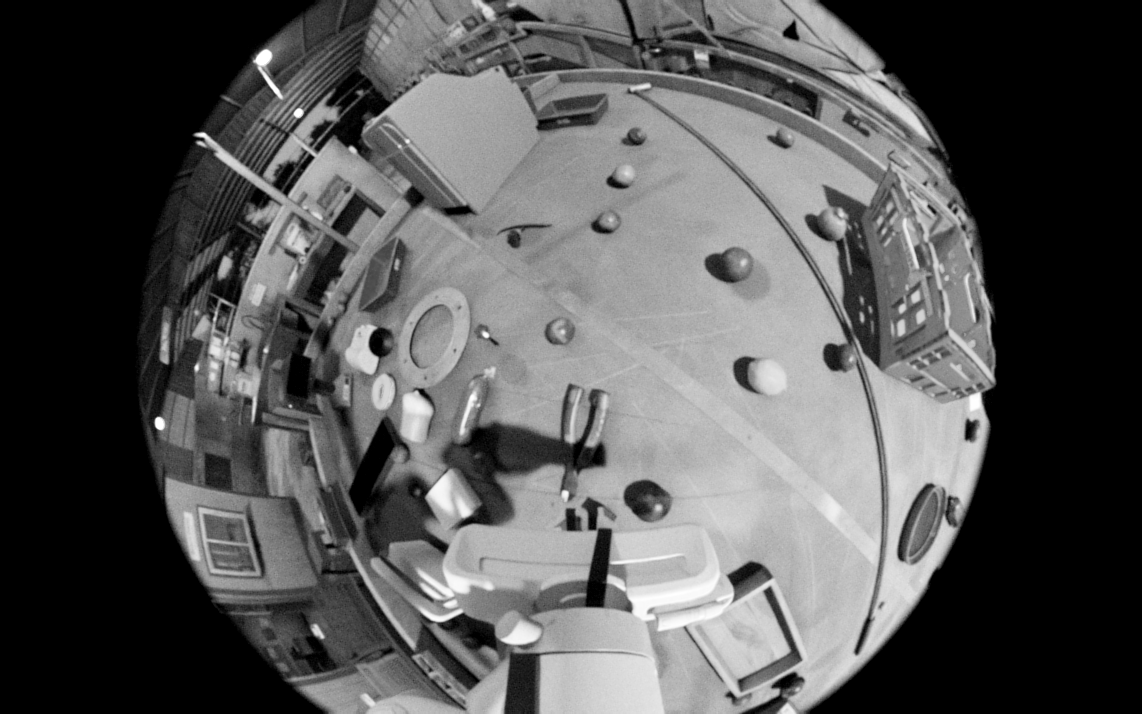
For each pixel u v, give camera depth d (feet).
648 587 0.388
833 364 0.998
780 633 0.558
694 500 1.117
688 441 1.219
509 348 1.733
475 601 0.380
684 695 0.569
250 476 10.485
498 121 1.927
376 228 2.877
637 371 1.413
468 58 5.285
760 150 1.494
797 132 1.388
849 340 0.975
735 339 1.266
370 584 1.347
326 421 2.482
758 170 1.458
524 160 2.395
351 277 2.979
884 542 0.443
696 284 1.425
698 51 2.364
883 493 0.606
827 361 1.019
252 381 4.152
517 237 1.915
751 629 0.666
